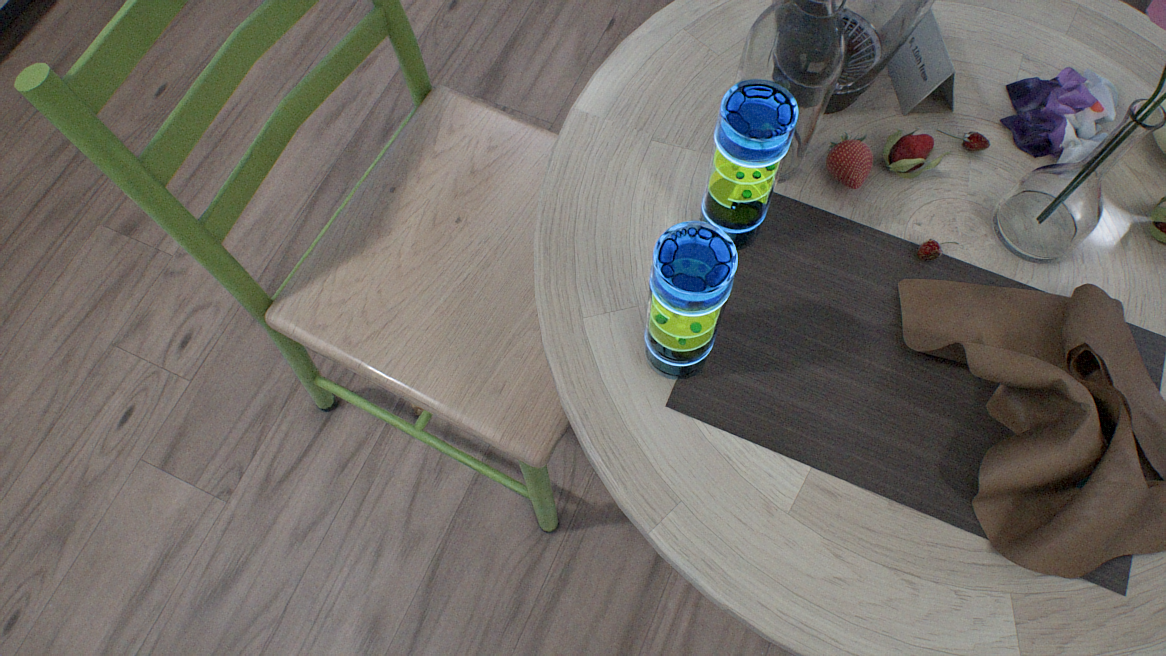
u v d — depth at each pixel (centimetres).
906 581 53.5
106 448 134.2
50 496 131.0
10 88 165.0
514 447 87.2
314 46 168.2
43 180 155.7
